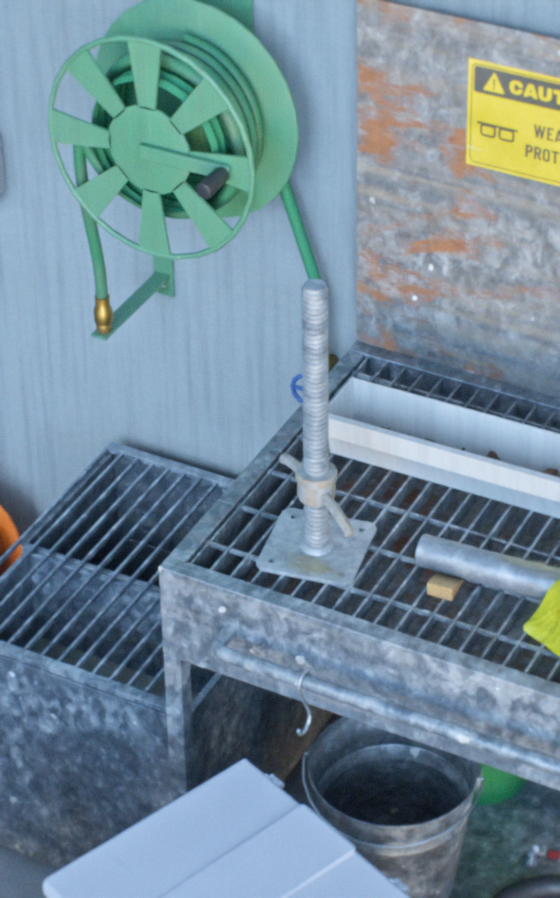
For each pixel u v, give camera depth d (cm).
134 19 395.4
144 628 426.9
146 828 360.4
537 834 417.2
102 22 411.8
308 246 409.8
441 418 388.1
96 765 412.3
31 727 415.4
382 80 387.0
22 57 424.1
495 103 379.1
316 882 350.7
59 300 449.6
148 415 453.7
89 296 445.5
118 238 401.1
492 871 410.5
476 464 373.7
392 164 394.5
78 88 421.7
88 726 408.1
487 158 385.0
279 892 348.6
